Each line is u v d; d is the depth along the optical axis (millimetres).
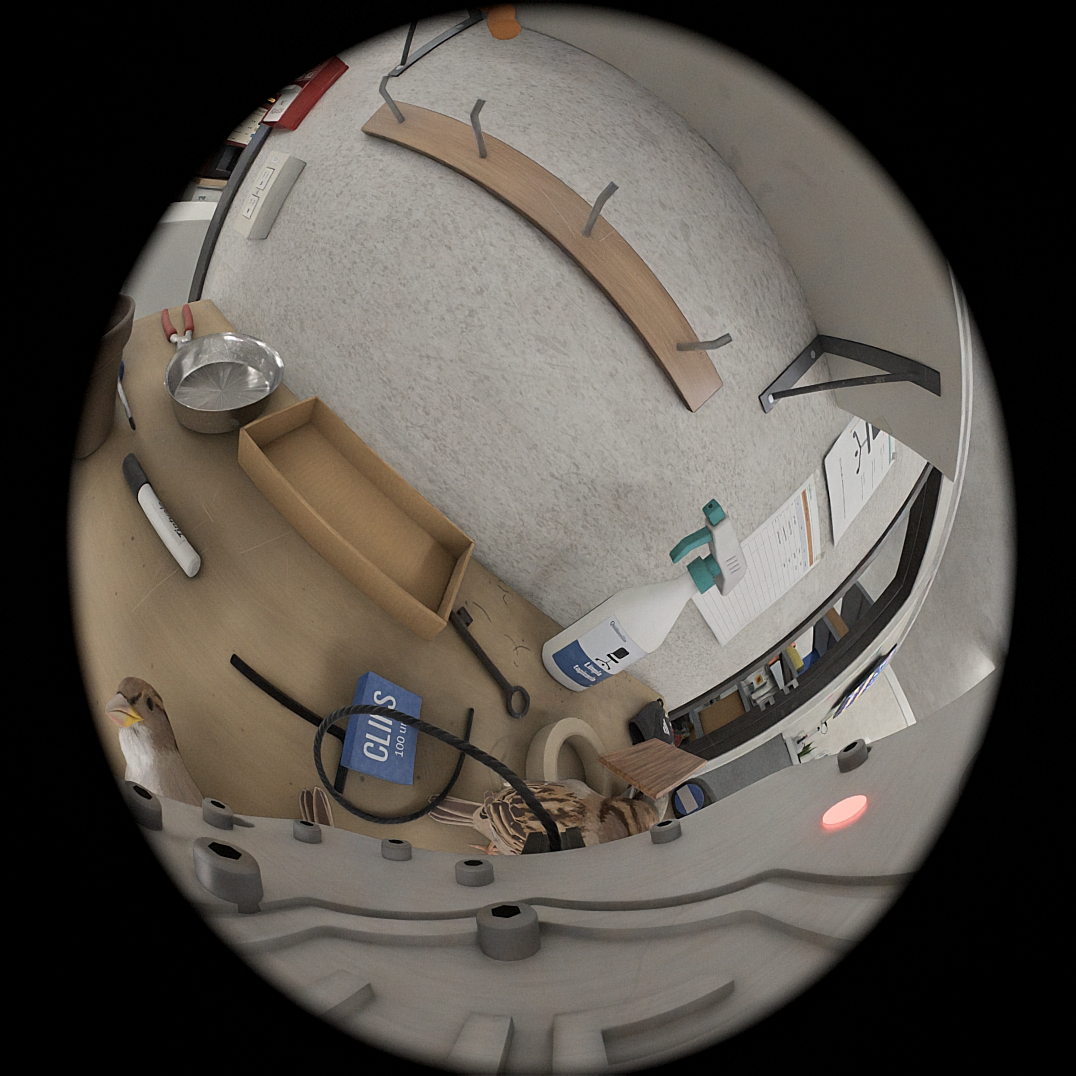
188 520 78
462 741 95
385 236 153
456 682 220
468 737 191
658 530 333
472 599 295
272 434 164
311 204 96
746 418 246
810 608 425
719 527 214
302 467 191
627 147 98
